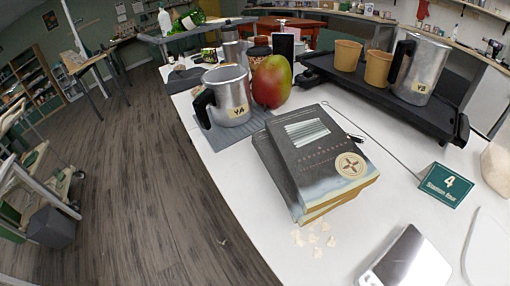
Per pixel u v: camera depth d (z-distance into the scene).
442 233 0.168
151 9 3.433
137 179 1.201
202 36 4.207
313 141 0.251
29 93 2.147
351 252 0.187
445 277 0.113
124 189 1.131
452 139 0.240
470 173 0.225
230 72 0.388
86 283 0.587
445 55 0.226
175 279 0.701
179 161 1.317
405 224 0.196
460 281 0.108
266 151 0.278
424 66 0.265
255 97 0.397
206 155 0.337
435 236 0.169
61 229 0.692
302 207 0.201
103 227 0.888
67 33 2.367
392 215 0.212
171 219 0.962
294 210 0.211
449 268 0.118
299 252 0.198
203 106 0.311
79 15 2.346
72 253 0.705
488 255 0.106
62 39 2.349
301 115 0.297
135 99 2.322
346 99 0.451
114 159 1.385
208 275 0.726
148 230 0.901
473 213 0.168
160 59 3.955
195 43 4.216
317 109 0.301
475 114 1.021
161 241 0.855
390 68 0.317
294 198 0.215
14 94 1.908
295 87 0.514
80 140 1.705
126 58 3.780
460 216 0.174
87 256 0.716
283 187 0.228
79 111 2.469
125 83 3.061
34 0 1.214
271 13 3.098
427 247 0.150
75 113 2.445
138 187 1.144
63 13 2.035
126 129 1.737
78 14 2.315
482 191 0.188
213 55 0.718
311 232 0.216
